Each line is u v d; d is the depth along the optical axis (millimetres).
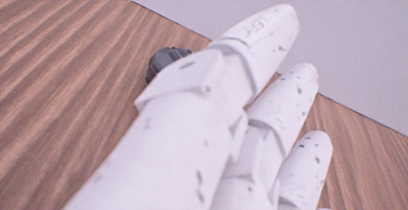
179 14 203
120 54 154
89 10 170
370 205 158
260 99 71
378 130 233
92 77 132
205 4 197
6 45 123
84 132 110
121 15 182
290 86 73
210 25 206
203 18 203
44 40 135
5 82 110
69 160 100
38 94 113
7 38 126
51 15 151
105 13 175
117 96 131
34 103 109
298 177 72
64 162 98
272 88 74
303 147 81
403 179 195
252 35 55
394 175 193
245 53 52
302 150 80
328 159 83
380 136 227
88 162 102
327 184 154
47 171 94
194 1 196
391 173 193
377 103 232
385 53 205
